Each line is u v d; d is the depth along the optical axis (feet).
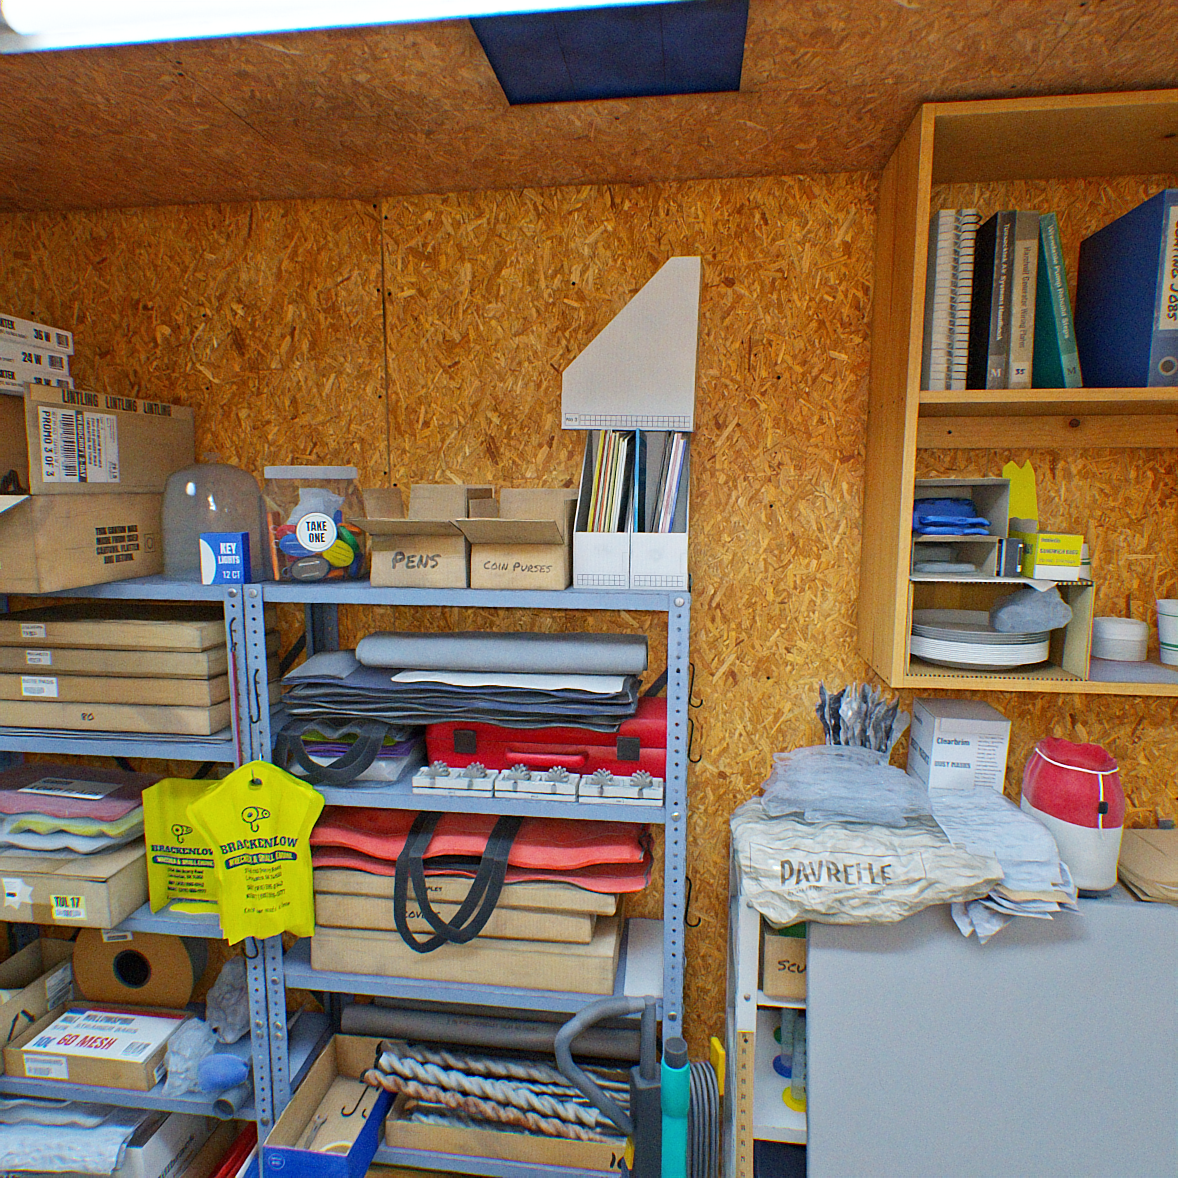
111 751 4.901
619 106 3.975
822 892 3.981
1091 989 3.982
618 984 4.847
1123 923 4.005
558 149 4.484
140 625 4.812
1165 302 3.882
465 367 5.281
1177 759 5.016
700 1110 3.942
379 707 4.717
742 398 5.072
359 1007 5.795
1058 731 5.090
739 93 3.839
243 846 4.631
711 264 4.988
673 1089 3.543
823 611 5.186
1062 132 4.048
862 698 5.003
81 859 5.096
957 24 3.265
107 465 4.702
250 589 4.610
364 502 4.516
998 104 3.830
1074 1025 3.969
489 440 5.326
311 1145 5.053
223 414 5.550
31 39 2.315
